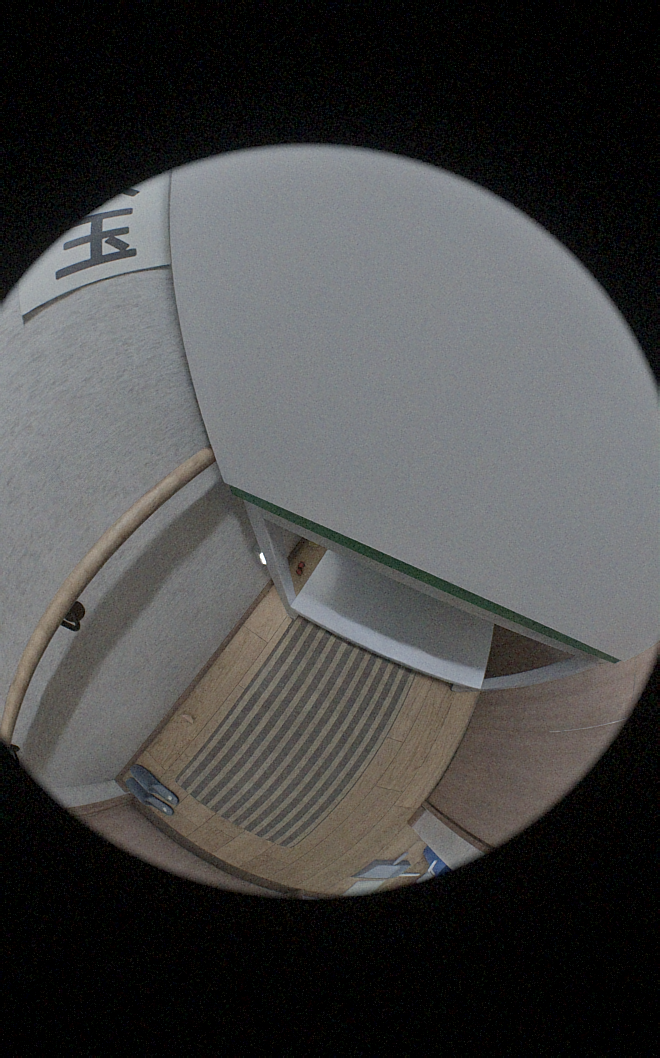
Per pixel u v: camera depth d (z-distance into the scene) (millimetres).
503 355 54
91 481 211
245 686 695
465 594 194
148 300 138
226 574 647
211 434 236
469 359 68
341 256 54
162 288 139
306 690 688
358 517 203
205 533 501
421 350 80
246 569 748
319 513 232
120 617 318
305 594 743
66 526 186
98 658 259
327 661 767
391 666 729
